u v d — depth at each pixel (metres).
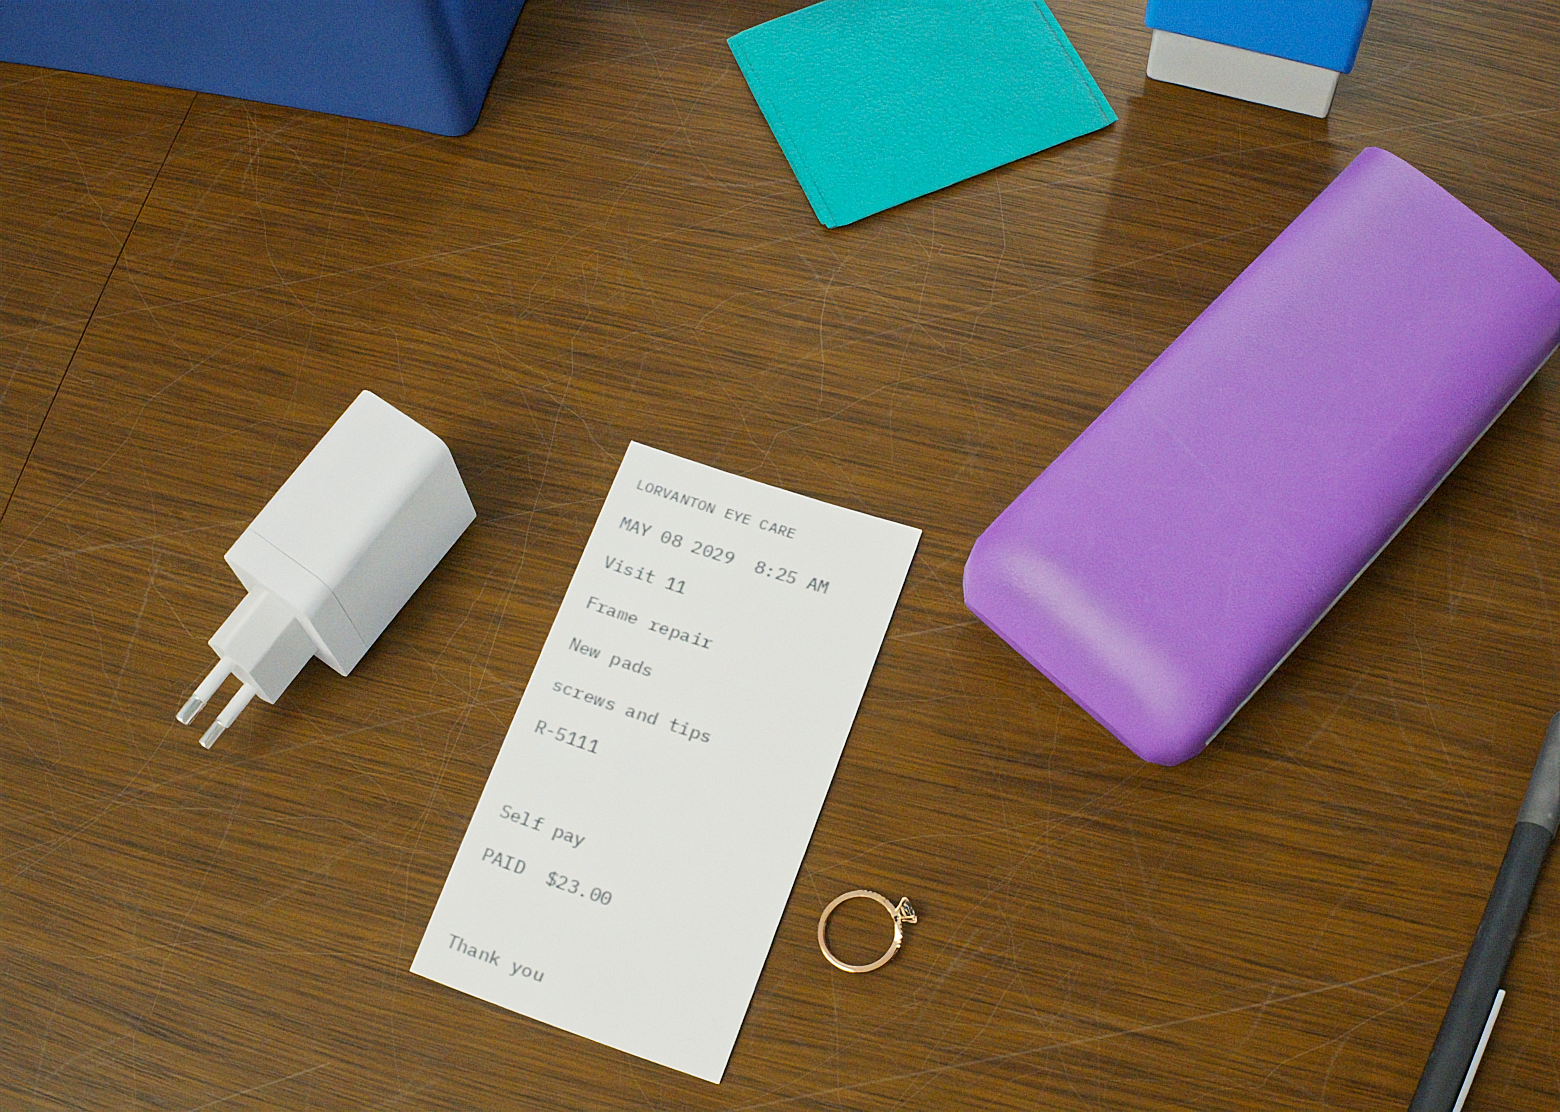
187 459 0.557
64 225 0.590
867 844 0.508
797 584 0.535
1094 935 0.497
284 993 0.498
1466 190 0.575
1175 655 0.484
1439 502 0.537
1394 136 0.583
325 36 0.558
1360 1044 0.483
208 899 0.508
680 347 0.564
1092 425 0.514
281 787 0.519
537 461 0.552
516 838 0.511
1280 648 0.492
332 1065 0.490
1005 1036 0.488
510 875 0.507
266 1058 0.492
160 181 0.594
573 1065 0.489
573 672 0.527
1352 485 0.499
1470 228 0.526
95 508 0.552
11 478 0.557
